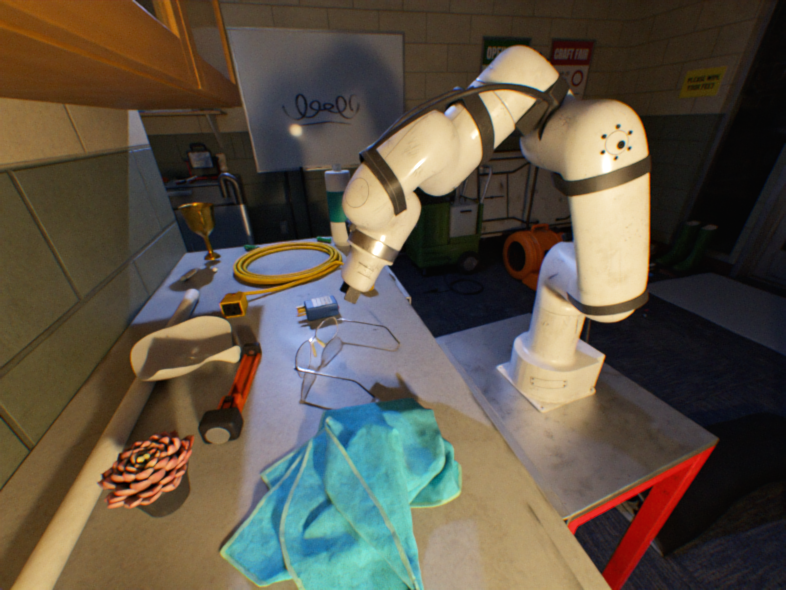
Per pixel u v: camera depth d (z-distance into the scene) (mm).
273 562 281
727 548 1057
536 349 579
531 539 293
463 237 2817
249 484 347
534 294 2593
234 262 916
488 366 679
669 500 578
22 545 303
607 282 389
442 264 2881
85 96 452
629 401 585
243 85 2528
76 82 322
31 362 416
